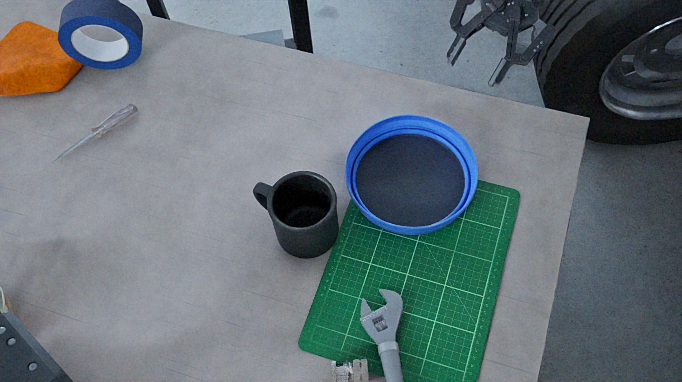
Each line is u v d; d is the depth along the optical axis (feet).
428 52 6.886
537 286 2.894
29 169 3.285
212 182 3.208
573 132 3.256
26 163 3.302
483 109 3.342
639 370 5.290
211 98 3.445
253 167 3.238
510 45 3.008
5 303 2.728
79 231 3.113
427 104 3.371
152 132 3.359
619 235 5.838
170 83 3.502
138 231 3.100
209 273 2.986
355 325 2.836
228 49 3.594
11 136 3.383
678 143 6.250
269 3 7.299
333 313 2.865
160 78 3.520
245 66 3.535
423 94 3.401
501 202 3.083
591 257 5.752
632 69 5.965
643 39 5.245
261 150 3.282
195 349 2.826
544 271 2.925
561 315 5.523
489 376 2.722
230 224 3.097
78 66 3.548
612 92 5.717
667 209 5.936
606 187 6.064
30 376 2.046
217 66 3.542
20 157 3.321
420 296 2.885
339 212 3.103
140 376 2.782
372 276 2.937
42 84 3.461
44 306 2.946
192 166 3.255
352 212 3.090
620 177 6.106
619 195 6.021
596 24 4.795
